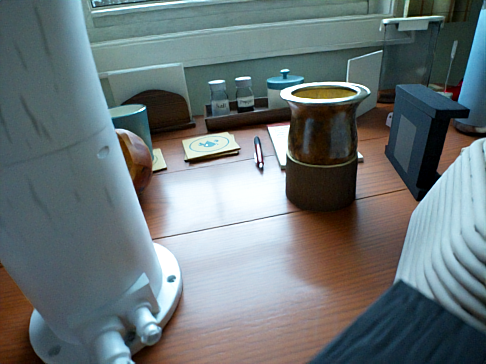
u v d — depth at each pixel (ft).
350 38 2.546
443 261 0.533
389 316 0.294
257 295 0.742
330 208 1.023
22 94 0.385
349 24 2.495
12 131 0.391
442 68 2.929
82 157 0.479
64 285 0.528
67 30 0.424
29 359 0.626
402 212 0.990
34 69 0.388
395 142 1.255
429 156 0.979
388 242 0.867
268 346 0.618
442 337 0.267
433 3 2.164
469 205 0.547
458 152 1.354
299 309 0.693
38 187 0.438
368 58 1.814
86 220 0.508
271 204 1.112
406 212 0.987
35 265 0.493
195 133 1.961
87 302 0.565
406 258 0.730
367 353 0.263
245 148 1.639
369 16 2.504
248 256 0.872
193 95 2.560
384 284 0.732
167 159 1.602
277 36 2.424
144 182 1.153
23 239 0.464
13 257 0.484
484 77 1.362
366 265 0.795
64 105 0.436
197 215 1.091
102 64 2.250
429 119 0.929
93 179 0.504
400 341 0.269
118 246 0.579
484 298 0.436
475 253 0.460
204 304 0.731
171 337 0.656
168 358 0.612
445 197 0.684
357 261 0.812
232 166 1.445
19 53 0.369
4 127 0.384
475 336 0.264
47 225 0.467
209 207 1.132
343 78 2.767
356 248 0.858
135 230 0.630
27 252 0.477
